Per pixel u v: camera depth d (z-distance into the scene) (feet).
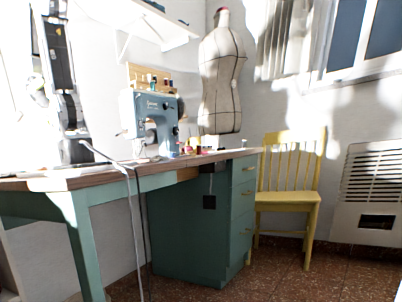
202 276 5.388
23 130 3.459
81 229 2.117
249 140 6.509
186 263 5.511
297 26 4.899
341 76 5.230
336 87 5.181
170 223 5.374
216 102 5.536
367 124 5.189
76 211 2.048
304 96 5.586
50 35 2.128
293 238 6.705
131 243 5.546
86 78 4.035
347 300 4.499
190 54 5.944
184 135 6.336
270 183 6.585
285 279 5.369
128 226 5.378
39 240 3.914
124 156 4.936
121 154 4.869
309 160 5.741
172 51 5.455
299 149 5.967
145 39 4.794
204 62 5.363
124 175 2.288
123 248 5.382
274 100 5.914
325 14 5.076
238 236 5.011
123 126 3.490
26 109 3.443
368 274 5.240
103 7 3.681
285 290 4.980
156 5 4.170
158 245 5.793
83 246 2.164
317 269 5.636
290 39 4.938
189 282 5.650
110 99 4.451
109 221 4.943
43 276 4.075
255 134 6.382
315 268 5.687
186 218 5.099
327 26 5.273
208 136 7.071
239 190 4.627
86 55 3.971
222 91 5.505
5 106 3.248
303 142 5.877
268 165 6.462
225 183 4.384
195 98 6.414
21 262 3.760
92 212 4.591
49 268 4.132
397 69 4.673
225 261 4.936
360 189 5.159
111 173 2.169
